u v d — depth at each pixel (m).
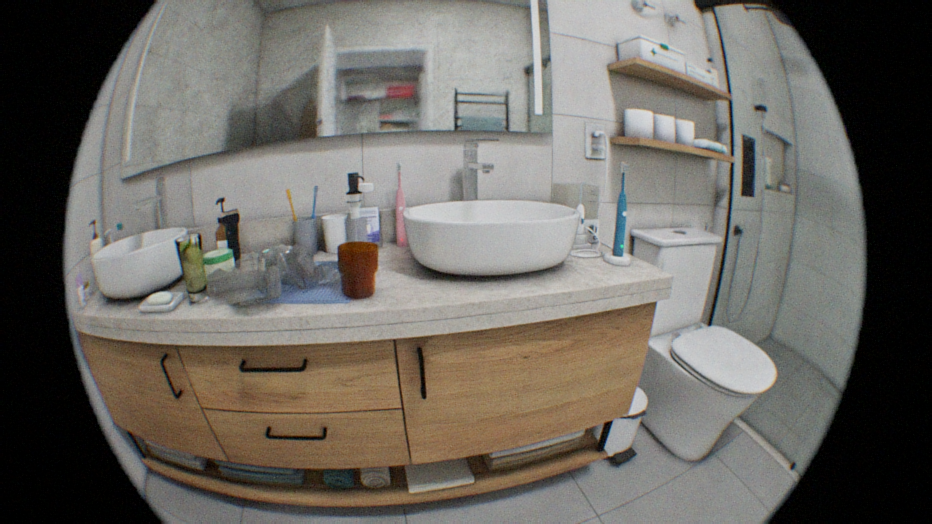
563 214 0.893
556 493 1.001
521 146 1.099
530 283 0.735
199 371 0.581
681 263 1.161
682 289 1.201
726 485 0.801
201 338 0.544
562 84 1.069
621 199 0.818
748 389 0.758
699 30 1.114
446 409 0.736
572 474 1.081
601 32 1.040
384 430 0.718
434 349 0.687
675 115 1.199
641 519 0.806
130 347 0.514
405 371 0.687
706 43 1.141
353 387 0.671
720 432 0.933
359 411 0.693
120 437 0.565
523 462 0.989
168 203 0.861
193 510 0.647
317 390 0.655
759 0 0.584
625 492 0.947
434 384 0.710
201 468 0.751
